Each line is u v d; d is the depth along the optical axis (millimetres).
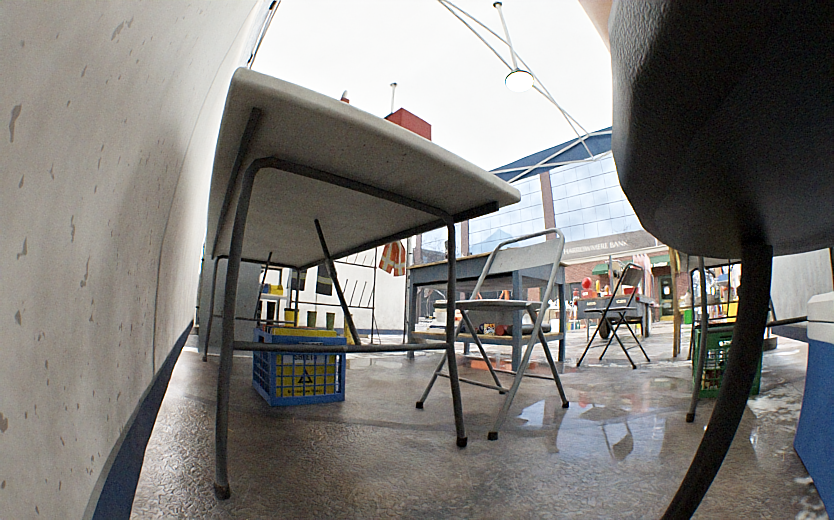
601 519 313
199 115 549
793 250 76
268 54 1936
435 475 577
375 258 4331
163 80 217
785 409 301
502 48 2253
